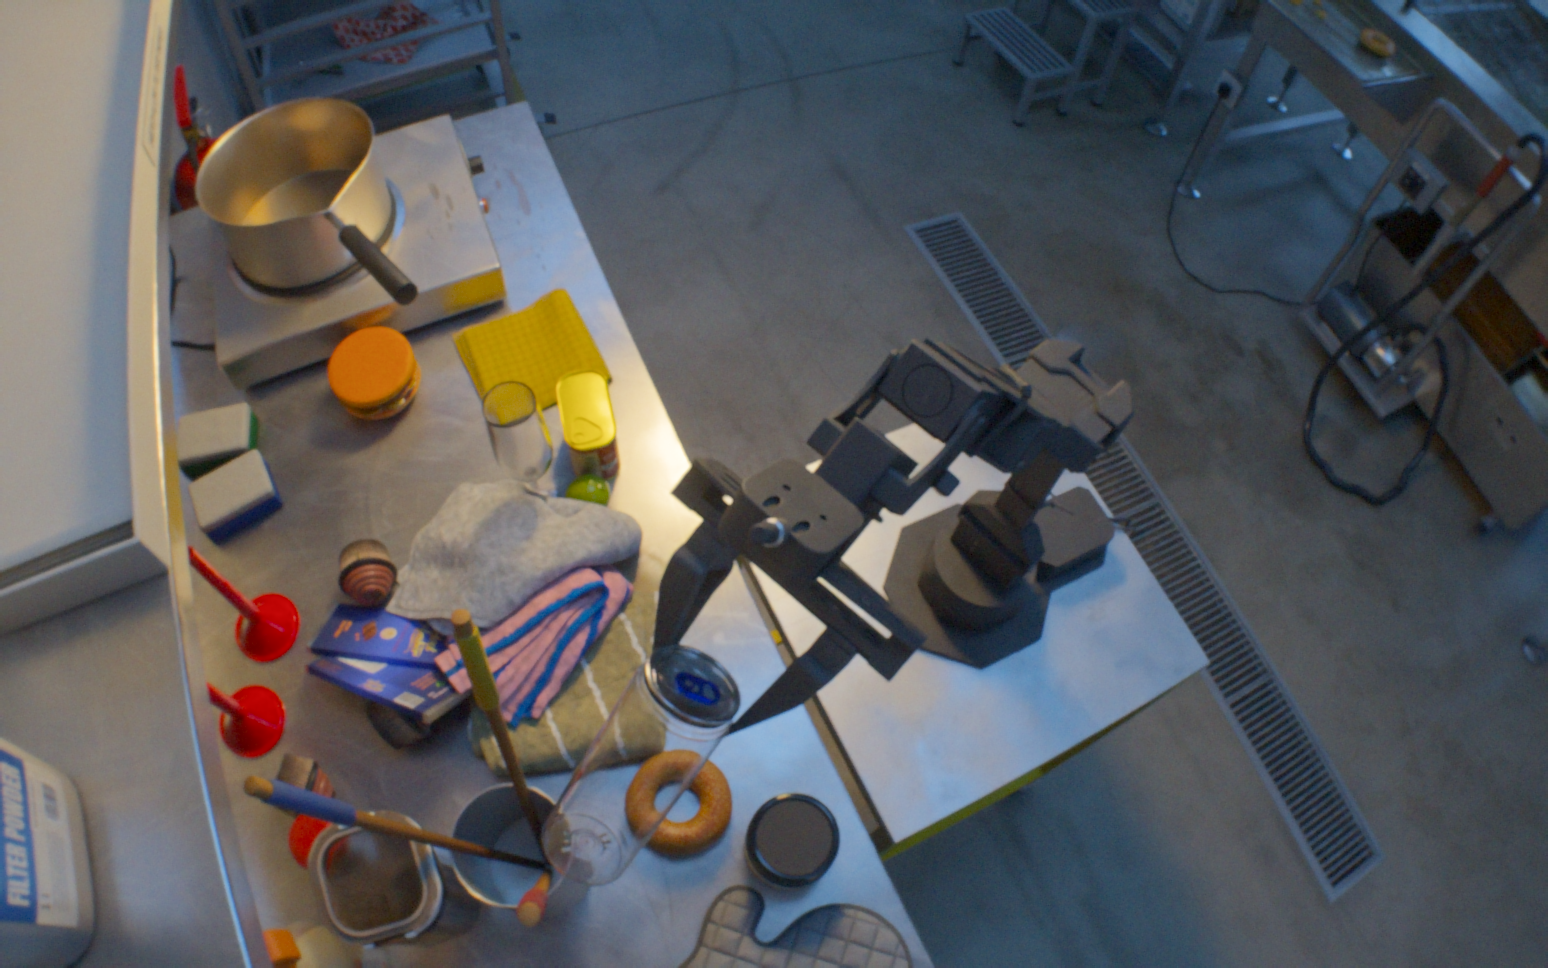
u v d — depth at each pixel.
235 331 1.028
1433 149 1.844
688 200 2.540
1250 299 2.524
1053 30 3.163
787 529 0.363
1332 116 2.726
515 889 0.808
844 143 2.714
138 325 0.456
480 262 1.104
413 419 1.069
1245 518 2.137
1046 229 2.590
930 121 2.803
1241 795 1.782
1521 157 1.631
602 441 0.979
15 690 0.367
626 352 1.140
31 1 0.655
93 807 0.345
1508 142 1.648
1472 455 2.102
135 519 0.385
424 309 1.102
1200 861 1.707
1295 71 2.921
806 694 0.453
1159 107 2.974
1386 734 1.862
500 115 1.362
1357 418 2.332
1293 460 2.239
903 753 1.010
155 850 0.340
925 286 2.435
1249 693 2.015
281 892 0.781
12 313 0.468
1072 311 2.433
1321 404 2.345
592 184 2.552
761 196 2.567
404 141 1.215
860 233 2.519
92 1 0.652
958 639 1.076
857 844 0.860
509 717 0.860
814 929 0.791
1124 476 2.244
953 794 0.989
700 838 0.821
